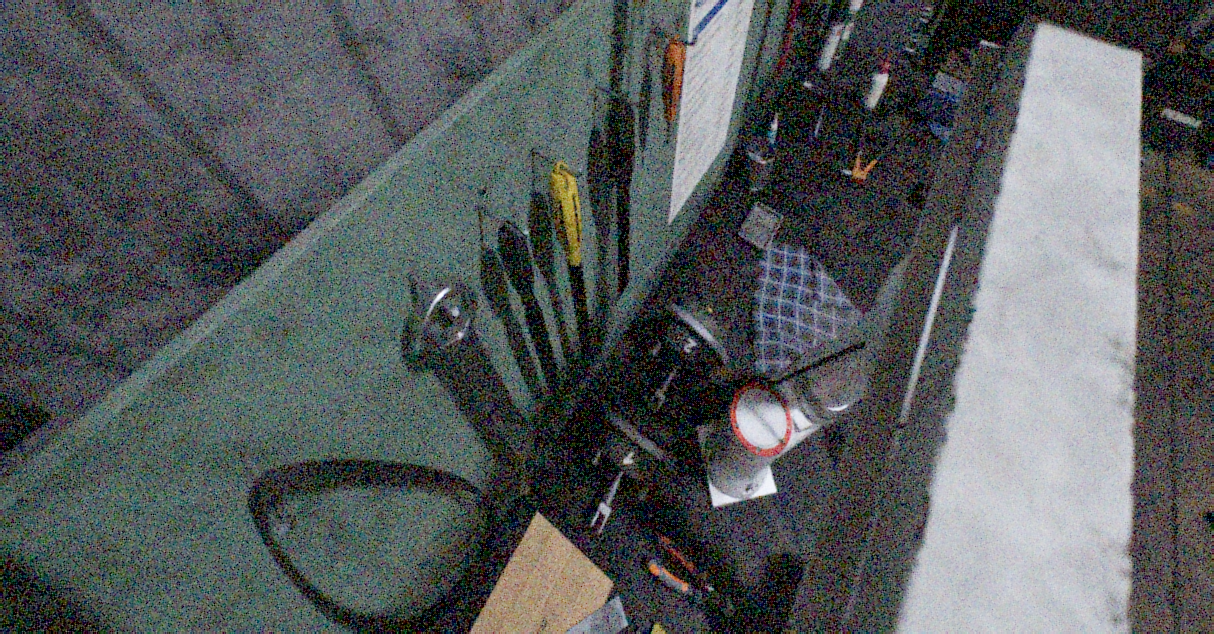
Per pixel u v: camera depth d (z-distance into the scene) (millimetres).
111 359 255
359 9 292
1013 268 189
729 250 1203
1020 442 153
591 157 558
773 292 1133
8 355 224
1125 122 233
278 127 280
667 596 814
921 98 1403
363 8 294
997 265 190
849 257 1185
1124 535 139
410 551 573
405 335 401
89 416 233
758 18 919
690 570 816
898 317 222
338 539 438
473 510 694
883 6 1709
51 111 204
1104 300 180
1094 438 153
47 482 222
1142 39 261
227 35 241
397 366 408
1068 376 165
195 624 333
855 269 1166
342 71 306
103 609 271
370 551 494
